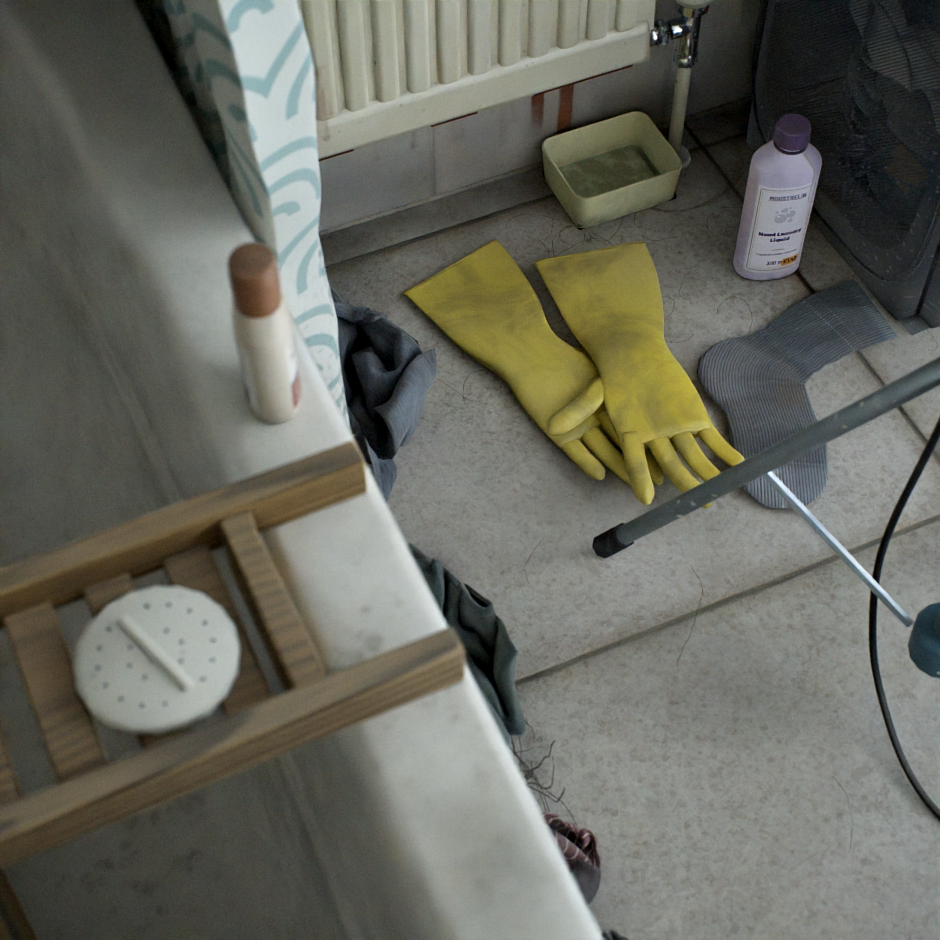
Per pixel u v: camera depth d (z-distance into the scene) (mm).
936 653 1272
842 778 1340
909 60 1444
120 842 1144
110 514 1237
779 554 1470
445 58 1516
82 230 1070
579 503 1504
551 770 1346
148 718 741
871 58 1493
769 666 1402
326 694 736
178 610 775
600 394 1544
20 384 1277
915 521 1490
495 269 1665
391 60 1491
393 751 753
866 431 1551
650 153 1756
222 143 1053
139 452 1130
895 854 1301
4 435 1297
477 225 1715
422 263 1684
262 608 768
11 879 1129
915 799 1329
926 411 1565
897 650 1410
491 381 1591
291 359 833
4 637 1242
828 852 1302
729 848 1305
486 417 1564
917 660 1296
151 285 933
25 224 1185
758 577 1455
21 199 1173
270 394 843
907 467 1526
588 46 1579
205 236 947
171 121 1005
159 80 1028
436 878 717
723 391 1566
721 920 1270
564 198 1706
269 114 988
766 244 1619
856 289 1645
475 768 747
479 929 703
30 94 1070
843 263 1680
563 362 1580
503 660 1317
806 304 1636
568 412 1516
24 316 1244
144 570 804
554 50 1570
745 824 1317
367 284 1667
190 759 719
